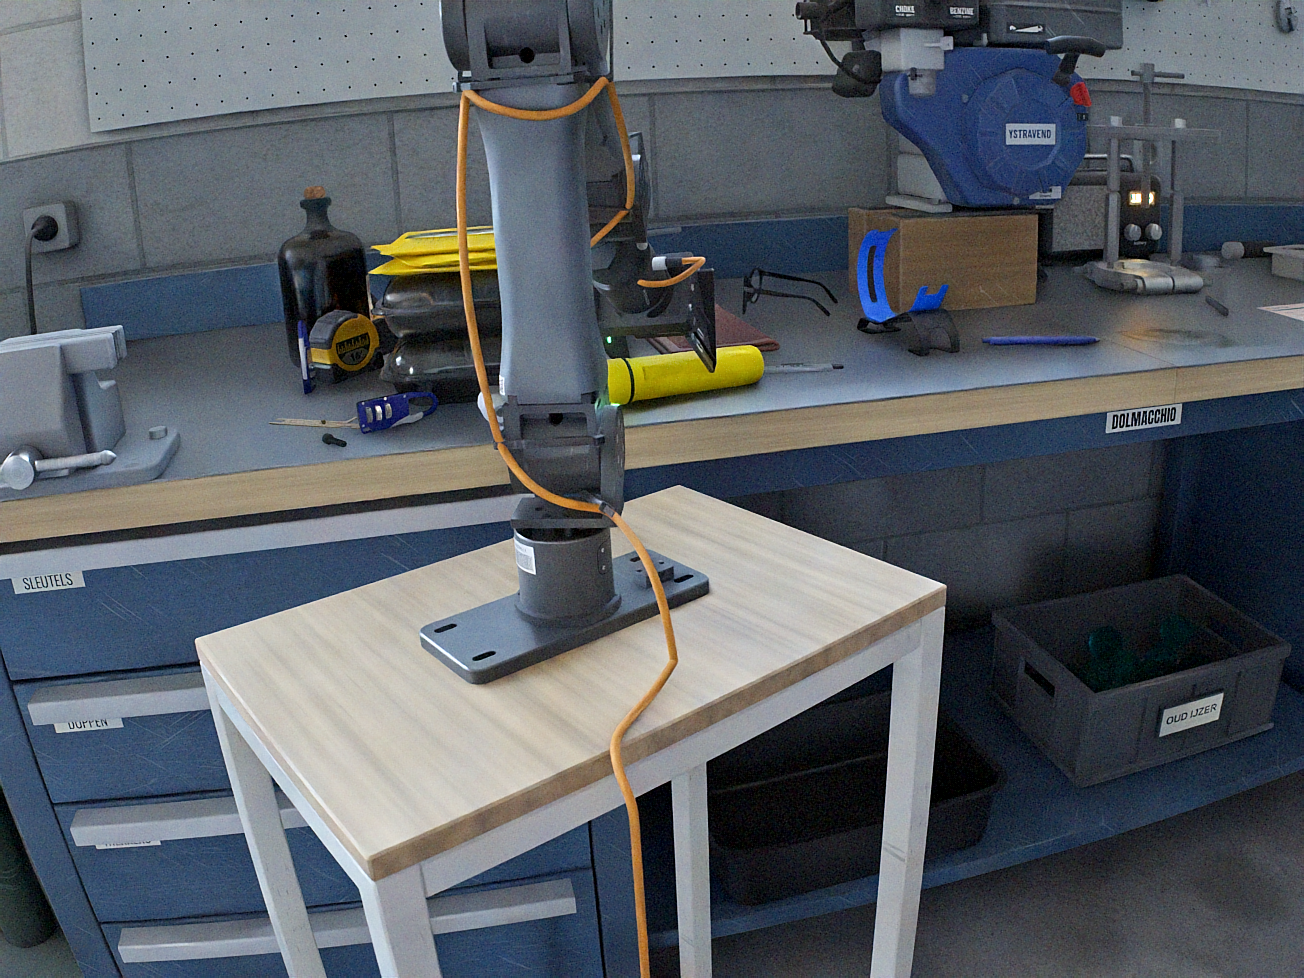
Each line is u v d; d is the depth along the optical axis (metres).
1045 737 1.580
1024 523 2.001
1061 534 2.030
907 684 0.728
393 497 0.982
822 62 1.629
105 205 1.478
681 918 1.058
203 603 0.972
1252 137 1.865
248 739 0.626
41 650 0.949
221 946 1.054
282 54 1.454
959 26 1.217
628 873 1.178
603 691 0.606
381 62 1.490
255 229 1.542
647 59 1.572
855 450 1.082
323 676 0.633
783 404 1.006
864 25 1.246
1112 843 1.647
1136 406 1.085
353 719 0.586
